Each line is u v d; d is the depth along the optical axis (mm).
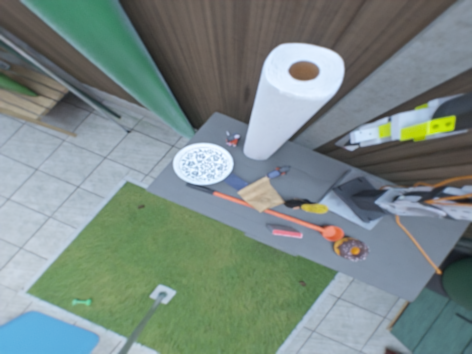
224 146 418
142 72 362
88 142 1009
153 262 955
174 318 932
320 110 340
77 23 253
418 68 179
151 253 959
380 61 208
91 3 229
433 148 314
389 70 193
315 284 948
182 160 381
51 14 238
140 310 935
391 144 354
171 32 294
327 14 181
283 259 937
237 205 407
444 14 144
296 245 400
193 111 627
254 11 205
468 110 113
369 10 163
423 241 401
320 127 360
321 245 400
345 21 183
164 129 1018
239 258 959
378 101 239
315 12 183
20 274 949
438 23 141
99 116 1023
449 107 123
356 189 383
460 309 767
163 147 1010
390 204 284
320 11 180
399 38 178
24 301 937
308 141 445
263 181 371
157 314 934
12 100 801
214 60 321
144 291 918
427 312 846
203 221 974
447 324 768
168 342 922
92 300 938
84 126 1017
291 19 201
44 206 979
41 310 933
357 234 402
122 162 1001
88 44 288
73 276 948
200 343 923
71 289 942
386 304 943
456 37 145
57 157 1001
